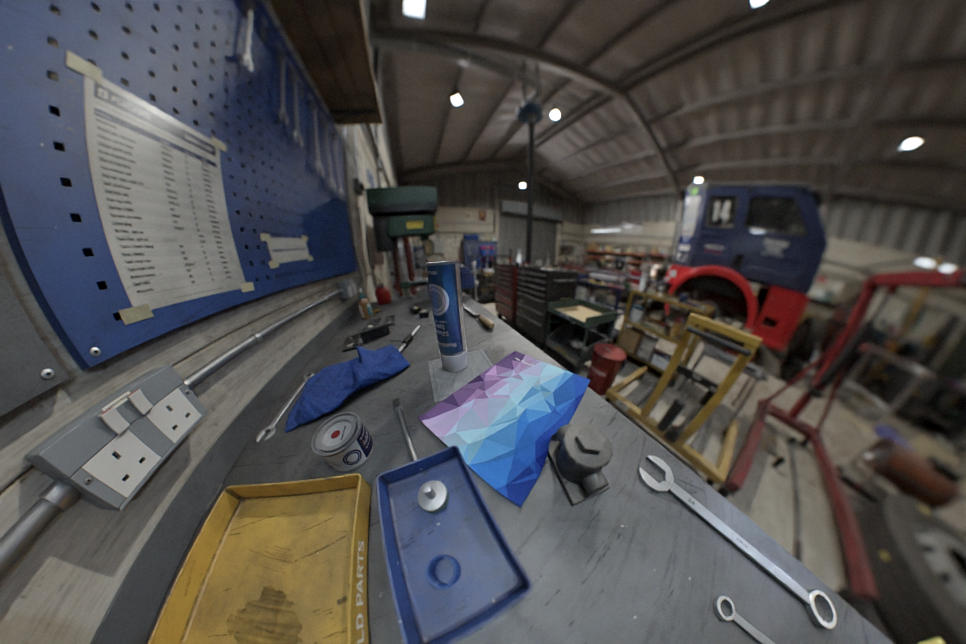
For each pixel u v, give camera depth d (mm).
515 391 337
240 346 180
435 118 2717
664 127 2443
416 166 4711
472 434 249
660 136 2742
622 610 60
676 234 5004
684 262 2301
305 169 340
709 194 1611
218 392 134
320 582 63
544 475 192
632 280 3885
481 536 129
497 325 645
